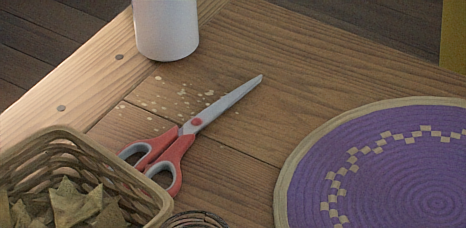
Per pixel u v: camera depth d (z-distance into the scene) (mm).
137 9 1303
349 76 1312
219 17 1395
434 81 1301
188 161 1231
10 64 2540
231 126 1265
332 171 1203
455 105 1265
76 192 1145
